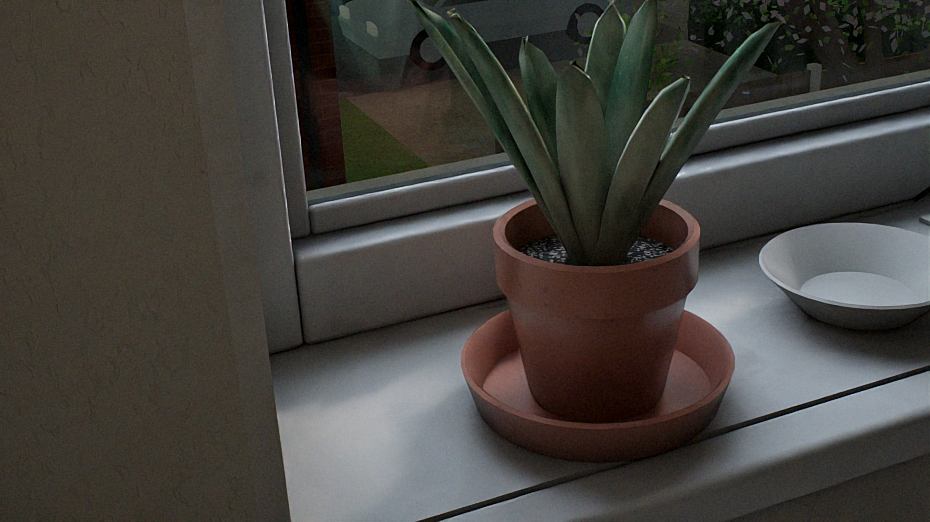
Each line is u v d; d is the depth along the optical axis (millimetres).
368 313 624
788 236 658
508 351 592
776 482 512
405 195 634
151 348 408
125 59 369
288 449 533
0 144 364
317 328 615
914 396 548
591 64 532
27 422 400
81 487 416
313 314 611
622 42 529
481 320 636
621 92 513
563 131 483
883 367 572
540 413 541
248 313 418
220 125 389
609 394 522
